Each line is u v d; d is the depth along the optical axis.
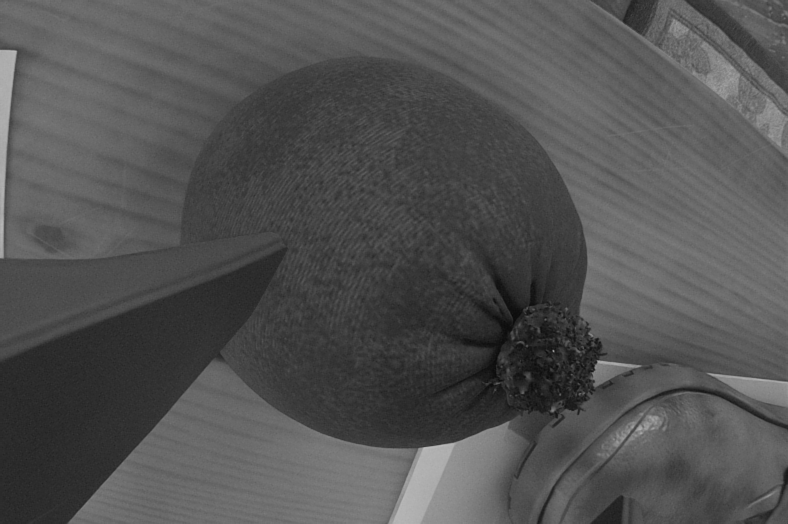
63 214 0.159
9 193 0.151
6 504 0.050
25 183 0.152
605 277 0.231
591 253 0.225
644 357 0.255
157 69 0.154
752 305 0.272
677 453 0.215
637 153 0.216
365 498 0.232
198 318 0.066
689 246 0.241
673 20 1.053
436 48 0.178
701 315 0.260
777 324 0.286
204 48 0.157
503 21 0.181
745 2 1.110
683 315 0.255
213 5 0.153
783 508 0.222
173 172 0.166
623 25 0.195
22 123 0.146
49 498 0.059
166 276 0.058
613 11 1.022
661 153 0.219
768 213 0.253
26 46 0.139
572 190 0.212
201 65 0.158
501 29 0.182
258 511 0.218
